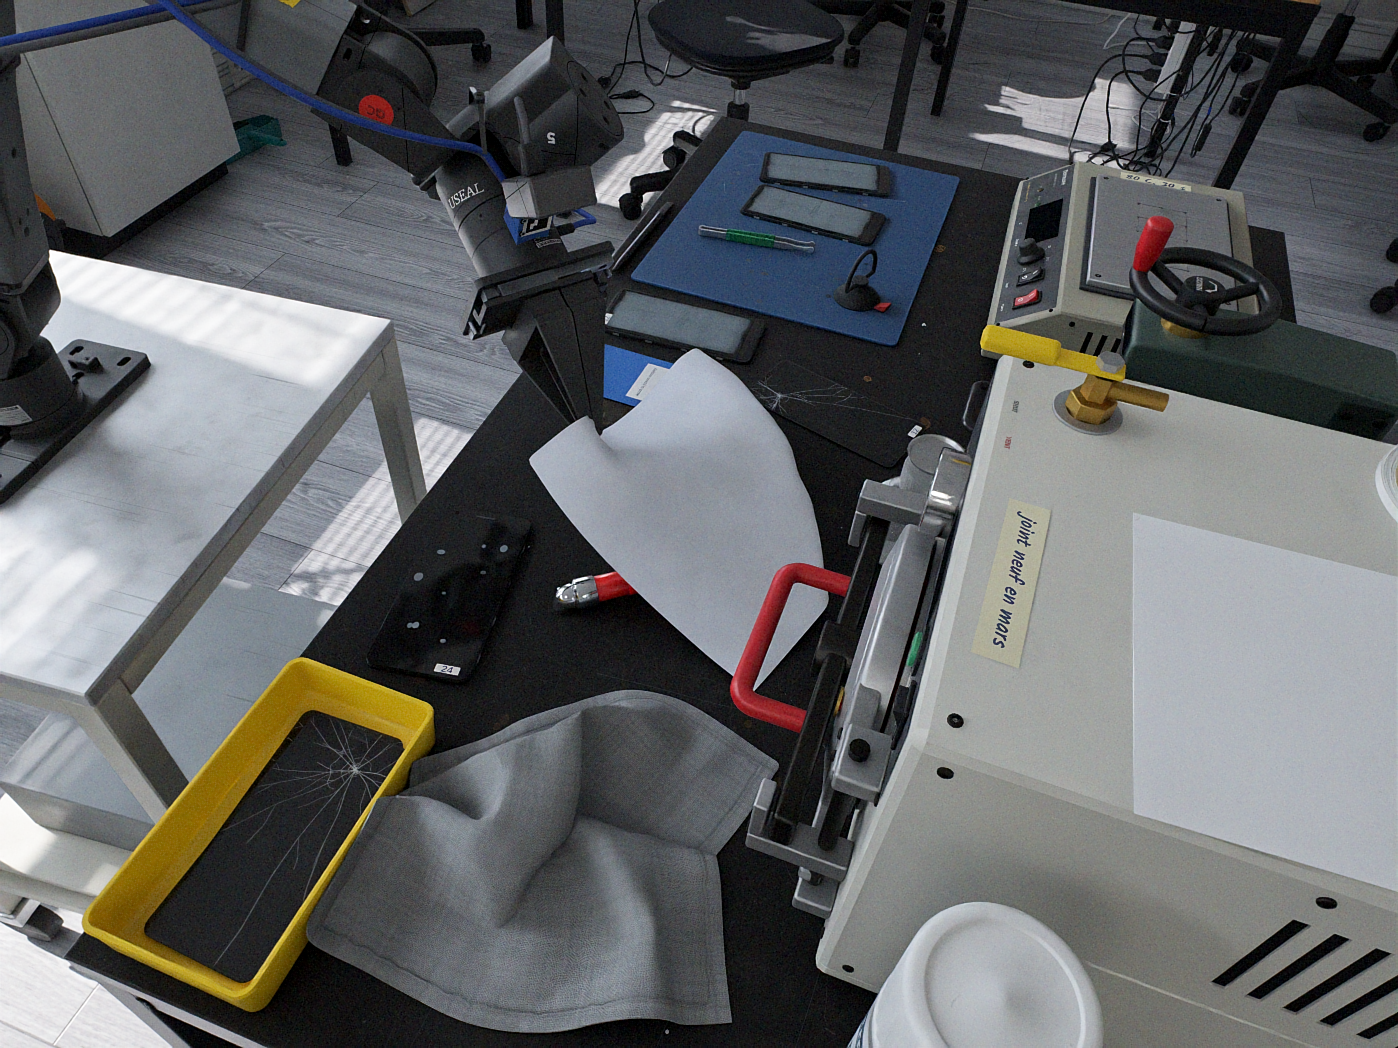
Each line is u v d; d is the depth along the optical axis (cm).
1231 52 347.4
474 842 51.8
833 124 291.0
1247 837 31.8
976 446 45.9
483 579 68.4
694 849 55.5
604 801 57.7
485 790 55.3
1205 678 36.1
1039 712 34.7
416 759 57.4
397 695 58.3
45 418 77.5
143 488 76.0
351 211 242.7
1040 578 39.1
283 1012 49.2
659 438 70.7
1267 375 65.5
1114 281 85.2
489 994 50.1
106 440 79.5
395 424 99.1
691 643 66.2
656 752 59.3
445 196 65.4
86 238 219.1
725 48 207.1
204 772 54.3
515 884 51.8
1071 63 332.9
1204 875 33.2
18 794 102.7
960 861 38.2
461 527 71.7
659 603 65.6
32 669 64.4
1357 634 38.0
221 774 55.7
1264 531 41.6
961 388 87.0
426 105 60.8
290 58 57.5
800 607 66.9
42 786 101.2
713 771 59.5
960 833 36.8
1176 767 33.5
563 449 65.8
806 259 99.8
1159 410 44.7
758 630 52.2
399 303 217.2
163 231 231.9
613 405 82.9
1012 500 42.1
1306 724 35.0
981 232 106.0
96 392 81.9
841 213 105.7
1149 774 33.2
